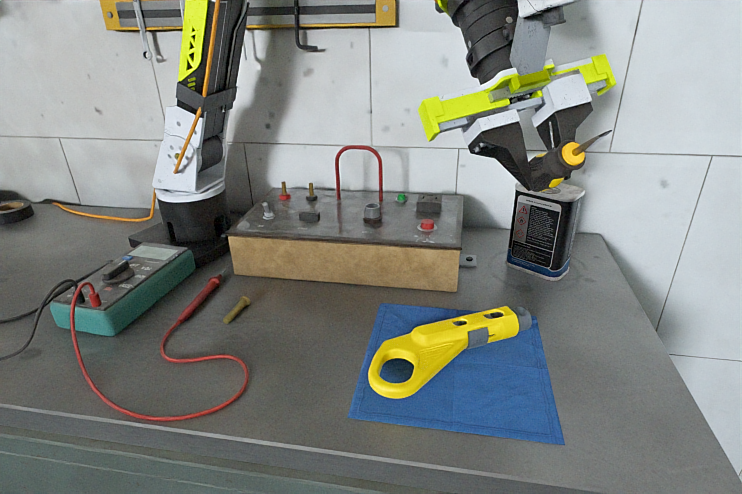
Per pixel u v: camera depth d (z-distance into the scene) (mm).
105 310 483
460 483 353
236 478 384
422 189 722
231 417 396
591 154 654
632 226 690
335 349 472
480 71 437
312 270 580
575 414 391
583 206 689
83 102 758
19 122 797
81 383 436
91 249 682
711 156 629
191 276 607
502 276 590
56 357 470
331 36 645
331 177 740
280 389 424
